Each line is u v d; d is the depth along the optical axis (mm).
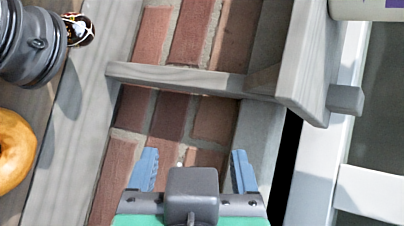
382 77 1817
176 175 180
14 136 401
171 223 167
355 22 521
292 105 307
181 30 567
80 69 508
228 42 521
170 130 535
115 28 553
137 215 177
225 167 480
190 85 467
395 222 444
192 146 511
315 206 492
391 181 456
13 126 396
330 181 490
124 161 563
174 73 483
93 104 536
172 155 524
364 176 471
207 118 510
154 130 549
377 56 1850
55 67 374
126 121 579
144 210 182
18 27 335
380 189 459
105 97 555
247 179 225
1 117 385
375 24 1889
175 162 519
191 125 520
